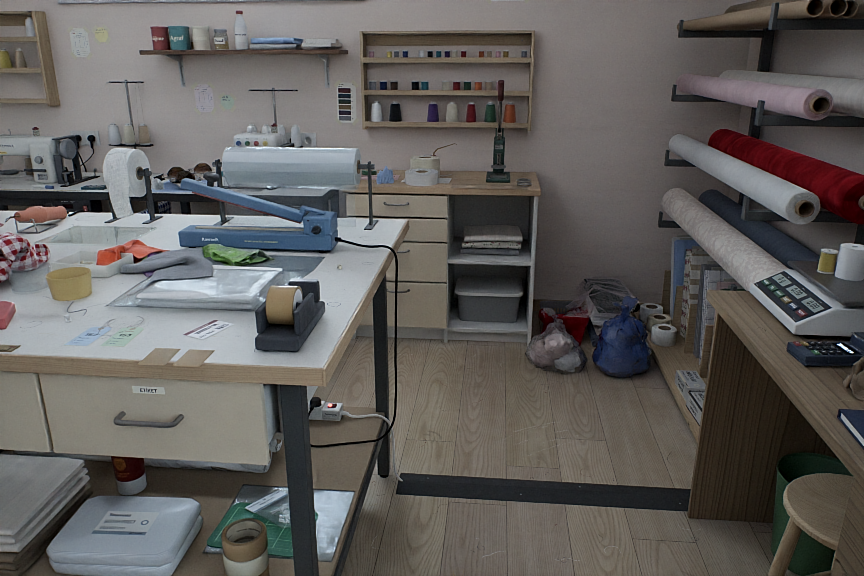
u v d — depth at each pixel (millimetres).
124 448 1266
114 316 1381
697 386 2791
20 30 3717
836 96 2096
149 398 1226
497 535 2100
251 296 1419
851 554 1156
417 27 3513
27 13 3597
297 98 3687
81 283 1472
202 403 1218
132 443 1260
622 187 3667
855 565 1142
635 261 3788
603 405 2875
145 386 1218
